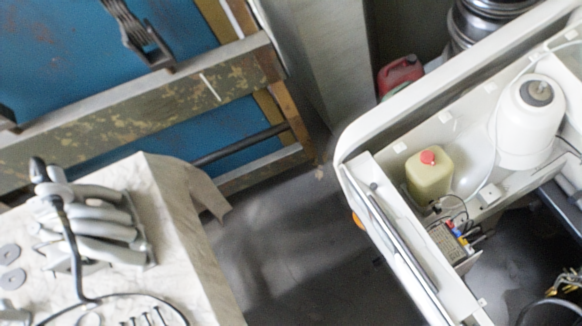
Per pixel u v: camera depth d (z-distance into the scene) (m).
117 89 1.040
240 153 1.560
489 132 1.128
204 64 1.066
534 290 1.669
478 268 1.696
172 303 0.856
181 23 1.007
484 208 1.288
